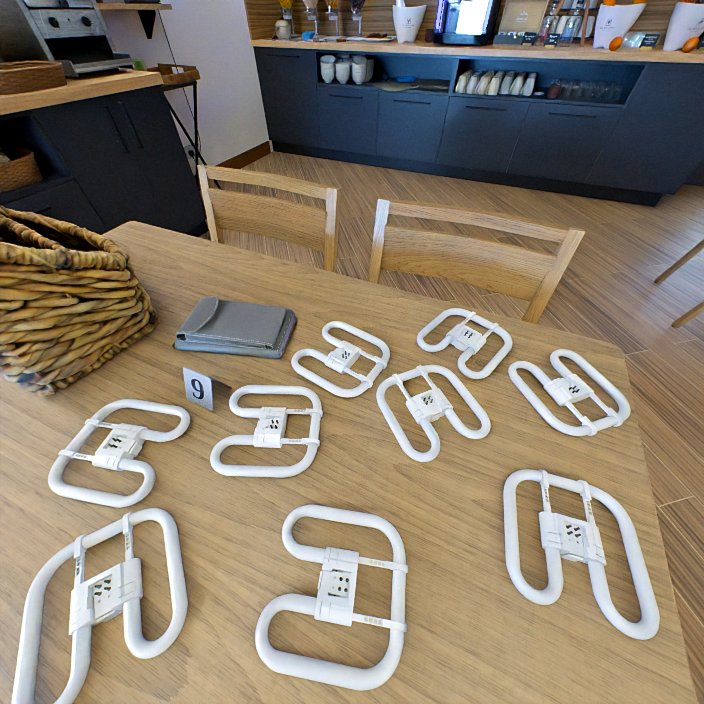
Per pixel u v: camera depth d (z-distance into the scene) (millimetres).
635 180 2521
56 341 432
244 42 2858
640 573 308
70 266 413
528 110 2486
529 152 2665
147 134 1713
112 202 1656
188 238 785
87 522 353
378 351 528
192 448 412
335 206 812
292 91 3081
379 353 525
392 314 591
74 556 315
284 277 672
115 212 1683
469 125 2702
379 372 481
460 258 775
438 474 389
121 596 293
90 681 271
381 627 294
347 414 446
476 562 328
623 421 425
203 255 731
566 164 2622
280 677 272
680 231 2336
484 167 2870
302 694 265
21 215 572
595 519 355
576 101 2350
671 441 1215
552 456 405
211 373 496
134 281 504
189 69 2121
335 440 419
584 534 328
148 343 540
